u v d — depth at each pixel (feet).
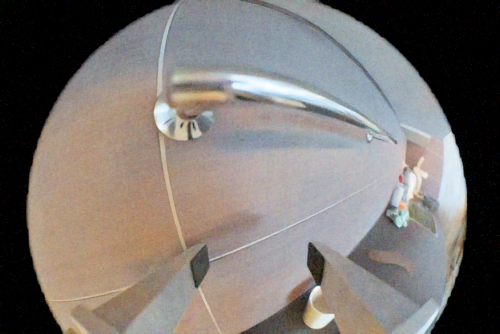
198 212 0.445
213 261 0.548
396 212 2.121
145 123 0.276
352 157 0.811
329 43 0.381
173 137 0.310
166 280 0.229
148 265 0.415
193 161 0.380
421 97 0.347
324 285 0.283
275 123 0.455
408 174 2.932
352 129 0.711
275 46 0.318
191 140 0.355
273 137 0.473
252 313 0.902
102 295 0.341
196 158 0.381
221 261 0.567
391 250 1.533
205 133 0.351
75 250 0.251
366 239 1.816
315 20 0.240
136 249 0.377
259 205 0.555
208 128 0.343
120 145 0.263
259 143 0.457
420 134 1.430
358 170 0.927
